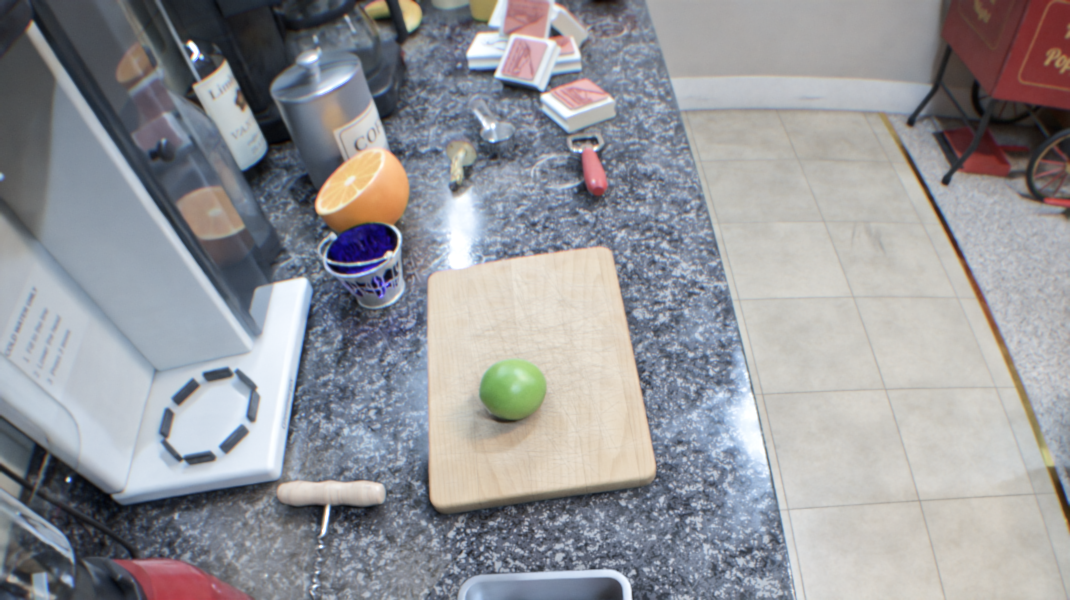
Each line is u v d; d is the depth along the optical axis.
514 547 0.526
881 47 1.814
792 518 1.518
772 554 0.514
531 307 0.588
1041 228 1.831
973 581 1.445
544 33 0.716
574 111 0.684
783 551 0.514
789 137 1.997
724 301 0.600
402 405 0.578
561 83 0.746
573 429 0.541
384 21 0.853
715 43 1.830
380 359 0.598
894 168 1.932
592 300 0.587
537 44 0.698
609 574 0.461
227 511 0.553
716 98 2.025
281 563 0.533
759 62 1.897
